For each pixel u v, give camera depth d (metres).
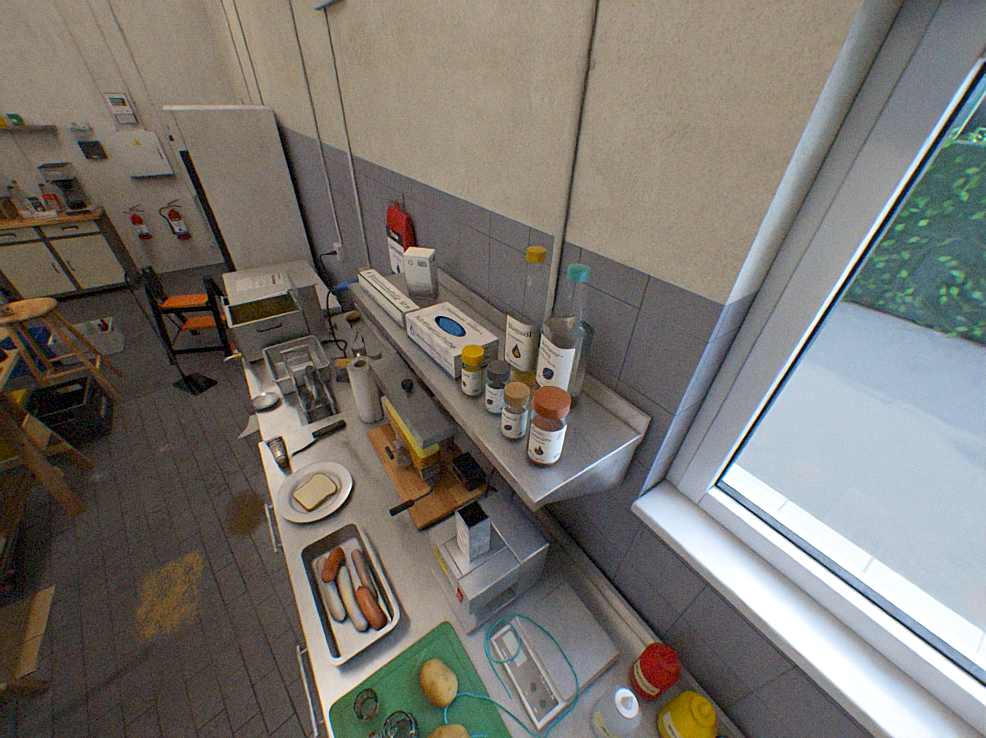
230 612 1.739
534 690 0.809
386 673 0.842
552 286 0.784
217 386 3.028
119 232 4.397
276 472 1.288
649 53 0.495
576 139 0.626
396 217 1.312
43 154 3.795
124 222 4.377
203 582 1.841
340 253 2.230
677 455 0.784
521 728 0.782
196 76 4.101
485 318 1.035
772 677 0.657
